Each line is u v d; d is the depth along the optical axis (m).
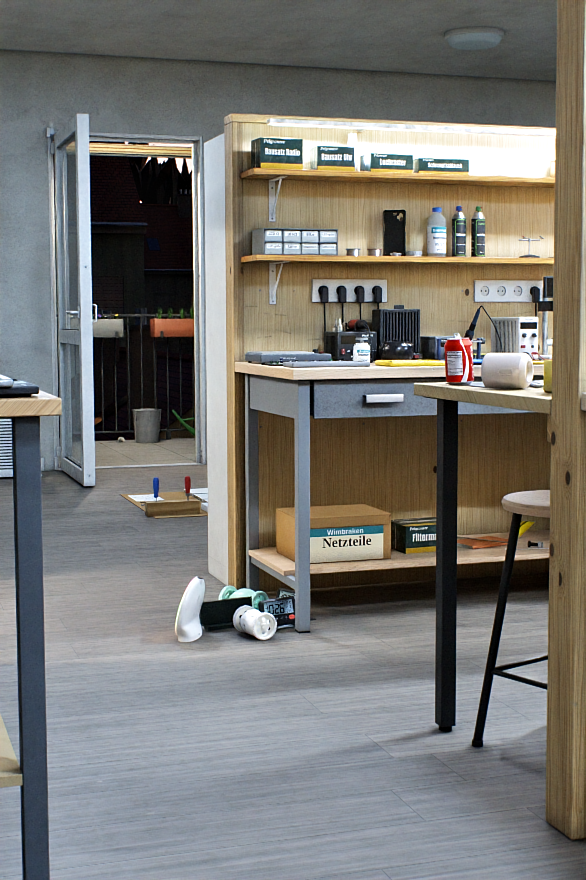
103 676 3.799
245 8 7.457
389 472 5.070
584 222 2.487
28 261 8.743
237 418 4.859
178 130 8.975
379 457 5.052
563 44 2.528
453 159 4.880
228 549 4.994
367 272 4.970
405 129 4.823
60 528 6.469
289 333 4.896
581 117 2.475
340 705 3.507
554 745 2.652
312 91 9.243
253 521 4.834
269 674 3.814
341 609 4.657
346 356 4.712
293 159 4.694
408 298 5.031
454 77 9.563
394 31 8.074
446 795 2.846
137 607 4.701
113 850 2.559
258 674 3.814
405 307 5.030
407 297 5.029
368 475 5.044
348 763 3.052
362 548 4.608
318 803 2.802
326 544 4.565
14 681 3.751
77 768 3.025
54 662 3.956
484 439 5.183
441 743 3.192
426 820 2.705
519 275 5.167
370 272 4.974
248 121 4.773
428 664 3.917
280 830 2.655
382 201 4.964
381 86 9.397
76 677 3.790
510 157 5.111
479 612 4.602
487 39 8.004
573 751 2.583
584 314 2.504
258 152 4.667
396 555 4.713
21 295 8.749
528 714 3.422
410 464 5.094
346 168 4.754
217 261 5.047
